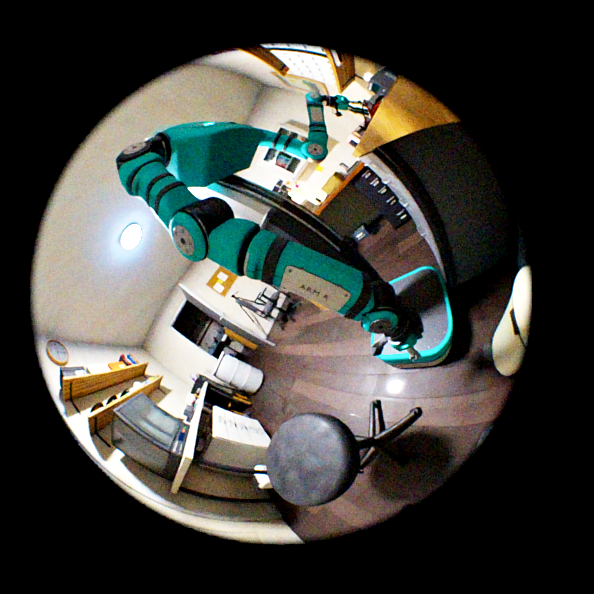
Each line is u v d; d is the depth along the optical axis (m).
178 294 2.562
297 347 1.700
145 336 1.859
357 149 0.228
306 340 1.620
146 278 1.424
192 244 0.158
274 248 0.158
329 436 0.166
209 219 0.150
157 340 2.014
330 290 0.162
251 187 0.331
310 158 0.313
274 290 3.591
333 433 0.167
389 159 0.146
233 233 0.153
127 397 0.342
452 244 0.187
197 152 0.138
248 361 3.237
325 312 1.613
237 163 0.266
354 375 0.744
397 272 0.838
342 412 0.590
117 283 0.790
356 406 0.546
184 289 2.008
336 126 0.578
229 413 1.028
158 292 1.965
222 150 0.173
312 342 1.484
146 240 1.062
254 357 3.008
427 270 0.369
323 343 1.302
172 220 0.138
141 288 1.372
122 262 0.778
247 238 0.162
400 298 0.497
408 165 0.119
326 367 1.047
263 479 0.258
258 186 0.339
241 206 0.333
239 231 0.155
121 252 0.703
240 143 0.189
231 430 0.693
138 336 1.572
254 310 2.179
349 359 0.885
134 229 0.722
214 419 0.764
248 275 0.182
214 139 0.123
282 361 1.799
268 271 0.172
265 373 1.998
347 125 0.506
